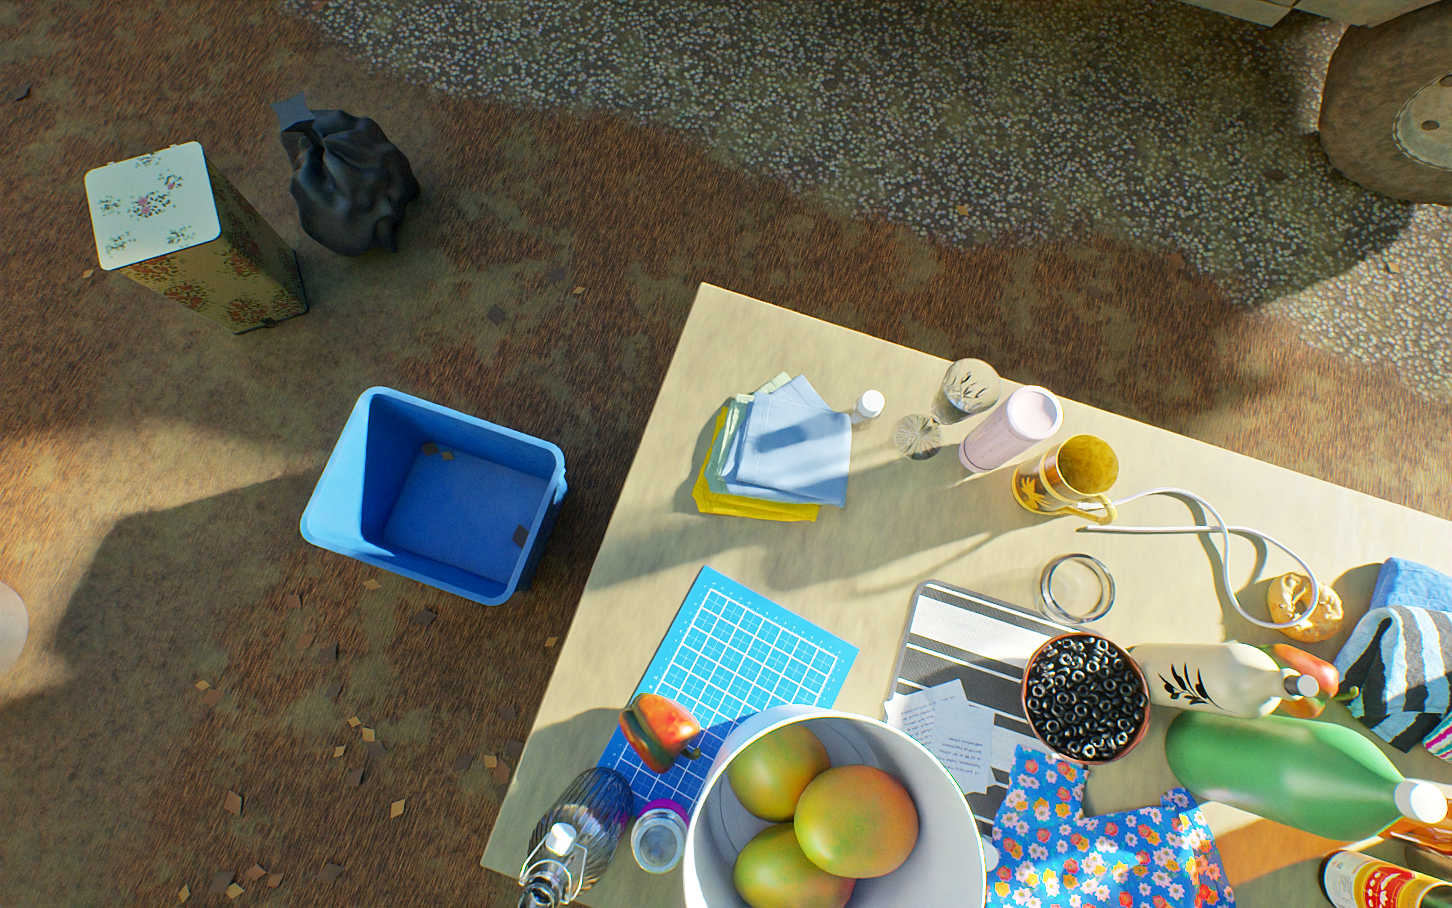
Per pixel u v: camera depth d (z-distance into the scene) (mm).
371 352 2168
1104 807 951
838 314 2218
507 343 2181
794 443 1029
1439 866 897
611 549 1016
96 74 2367
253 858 1857
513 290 2220
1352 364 2208
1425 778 965
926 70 2420
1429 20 1833
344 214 1973
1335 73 2087
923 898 760
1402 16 1900
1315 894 932
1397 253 2295
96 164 2294
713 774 670
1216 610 1011
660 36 2434
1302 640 987
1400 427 2165
